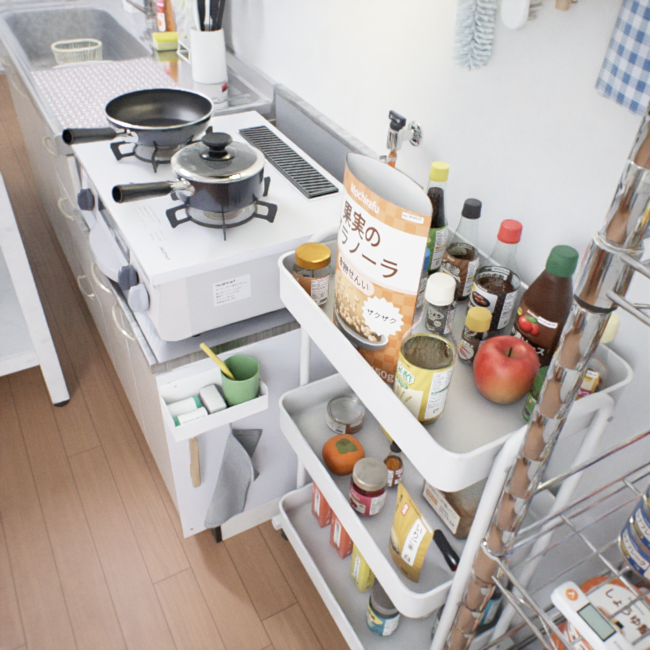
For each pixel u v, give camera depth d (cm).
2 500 159.7
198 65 165.9
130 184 97.0
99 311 177.2
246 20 164.9
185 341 115.5
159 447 145.0
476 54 93.6
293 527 142.5
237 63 172.3
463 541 105.3
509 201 99.7
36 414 181.9
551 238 94.3
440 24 102.0
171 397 116.3
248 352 119.7
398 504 97.2
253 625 138.6
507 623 114.5
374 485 102.5
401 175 78.7
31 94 156.8
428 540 91.4
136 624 137.6
